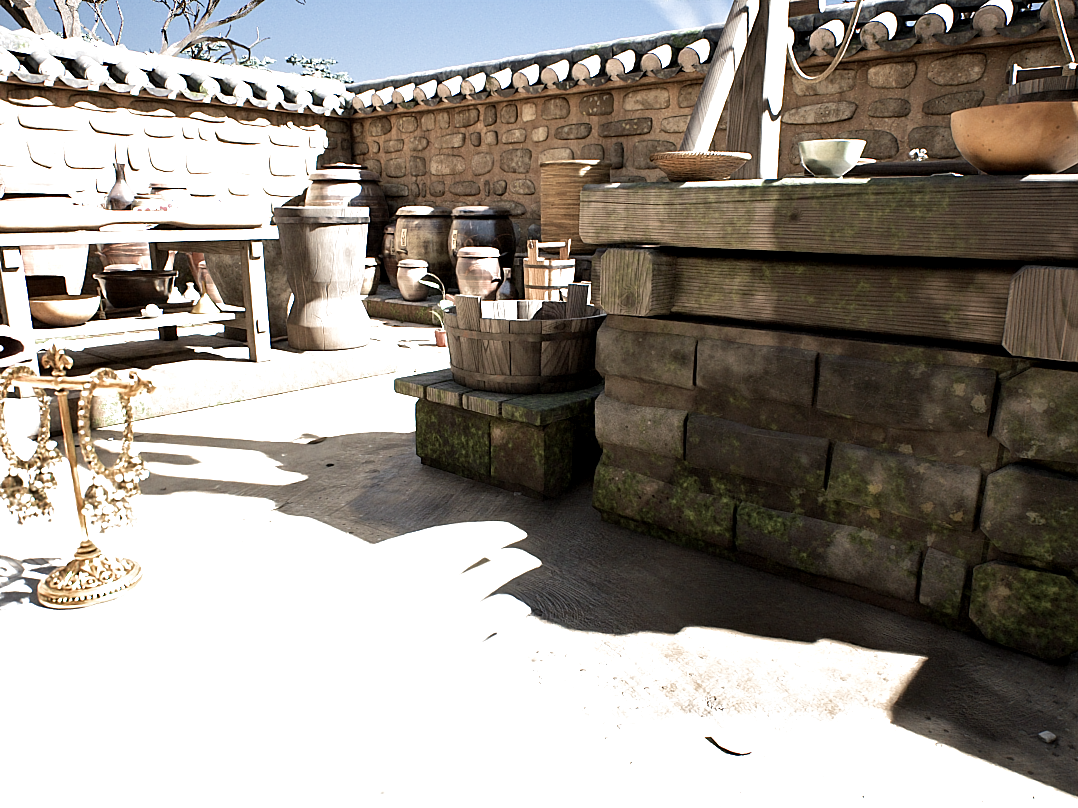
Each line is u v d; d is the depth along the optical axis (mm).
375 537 1637
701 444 1511
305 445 2277
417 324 4736
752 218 1328
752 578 1462
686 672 1161
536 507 1809
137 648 478
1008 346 1101
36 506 544
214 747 232
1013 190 1073
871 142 3738
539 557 1547
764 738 1014
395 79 5913
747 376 1427
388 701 250
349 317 3140
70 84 4592
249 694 259
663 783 933
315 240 3004
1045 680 1141
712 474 1525
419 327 4614
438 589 323
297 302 3137
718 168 1415
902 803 901
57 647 478
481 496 1877
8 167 4522
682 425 1535
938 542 1270
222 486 1933
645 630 1278
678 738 1014
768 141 1756
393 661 273
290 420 2548
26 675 448
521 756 387
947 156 3543
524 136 5117
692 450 1525
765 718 1055
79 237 2328
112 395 2454
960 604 1254
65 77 4655
